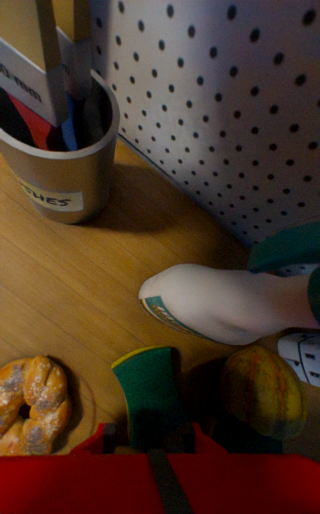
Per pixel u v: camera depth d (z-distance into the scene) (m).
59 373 0.217
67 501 0.093
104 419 0.233
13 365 0.208
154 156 0.322
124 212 0.300
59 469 0.109
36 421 0.197
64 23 0.121
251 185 0.263
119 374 0.224
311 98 0.169
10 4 0.096
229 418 0.269
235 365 0.239
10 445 0.186
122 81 0.255
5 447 0.184
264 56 0.167
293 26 0.147
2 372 0.205
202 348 0.285
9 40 0.111
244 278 0.133
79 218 0.264
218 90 0.203
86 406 0.231
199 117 0.234
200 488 0.100
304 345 0.279
